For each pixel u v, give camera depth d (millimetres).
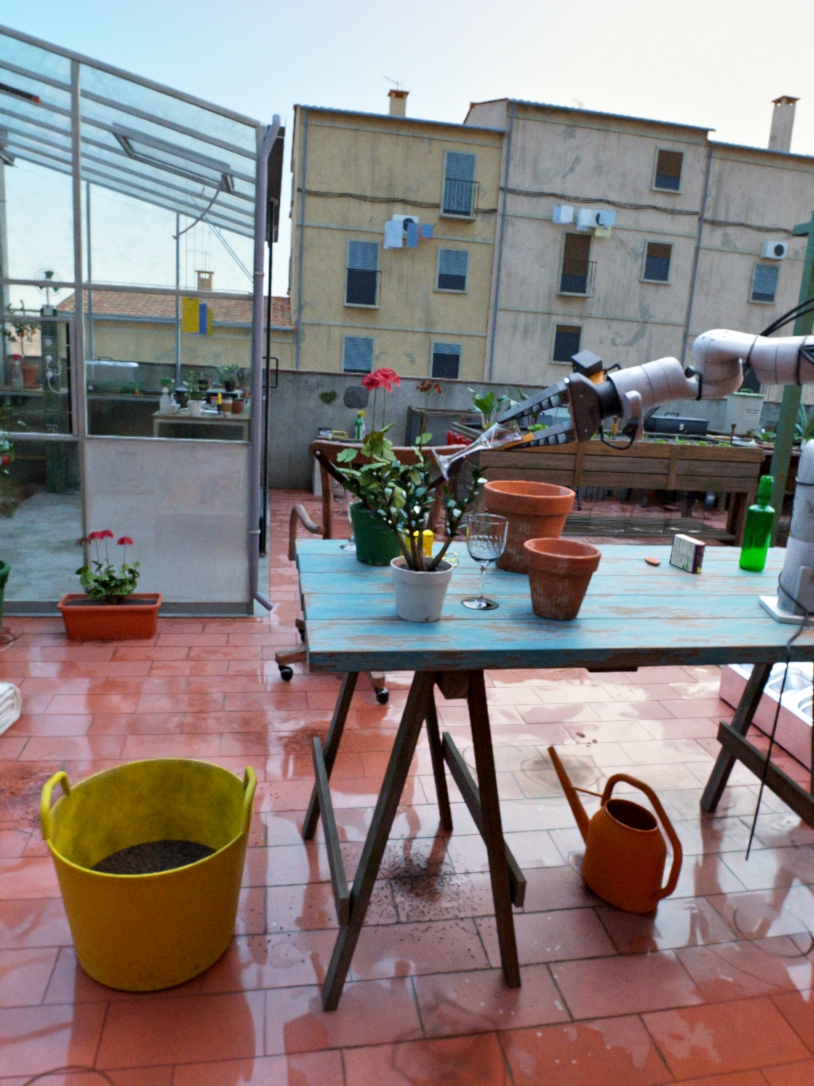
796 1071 1281
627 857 1640
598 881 1703
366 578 1501
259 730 2378
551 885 1743
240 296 3082
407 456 2368
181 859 1588
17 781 2003
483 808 1349
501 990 1432
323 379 6506
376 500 1575
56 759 2125
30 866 1679
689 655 1240
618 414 1171
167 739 2283
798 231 2806
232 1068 1231
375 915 1611
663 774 2267
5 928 1492
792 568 1400
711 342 1117
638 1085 1245
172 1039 1276
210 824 1631
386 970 1463
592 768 2278
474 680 1251
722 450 4670
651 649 1223
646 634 1281
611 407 1151
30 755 2135
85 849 1525
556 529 1586
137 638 3038
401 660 1145
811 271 2732
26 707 2412
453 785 2139
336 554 1668
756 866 1850
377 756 2271
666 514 6619
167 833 1646
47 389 5597
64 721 2343
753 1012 1407
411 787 2115
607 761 2325
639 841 1641
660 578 1645
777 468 2910
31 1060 1212
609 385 1152
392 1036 1315
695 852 1895
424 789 2109
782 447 2887
